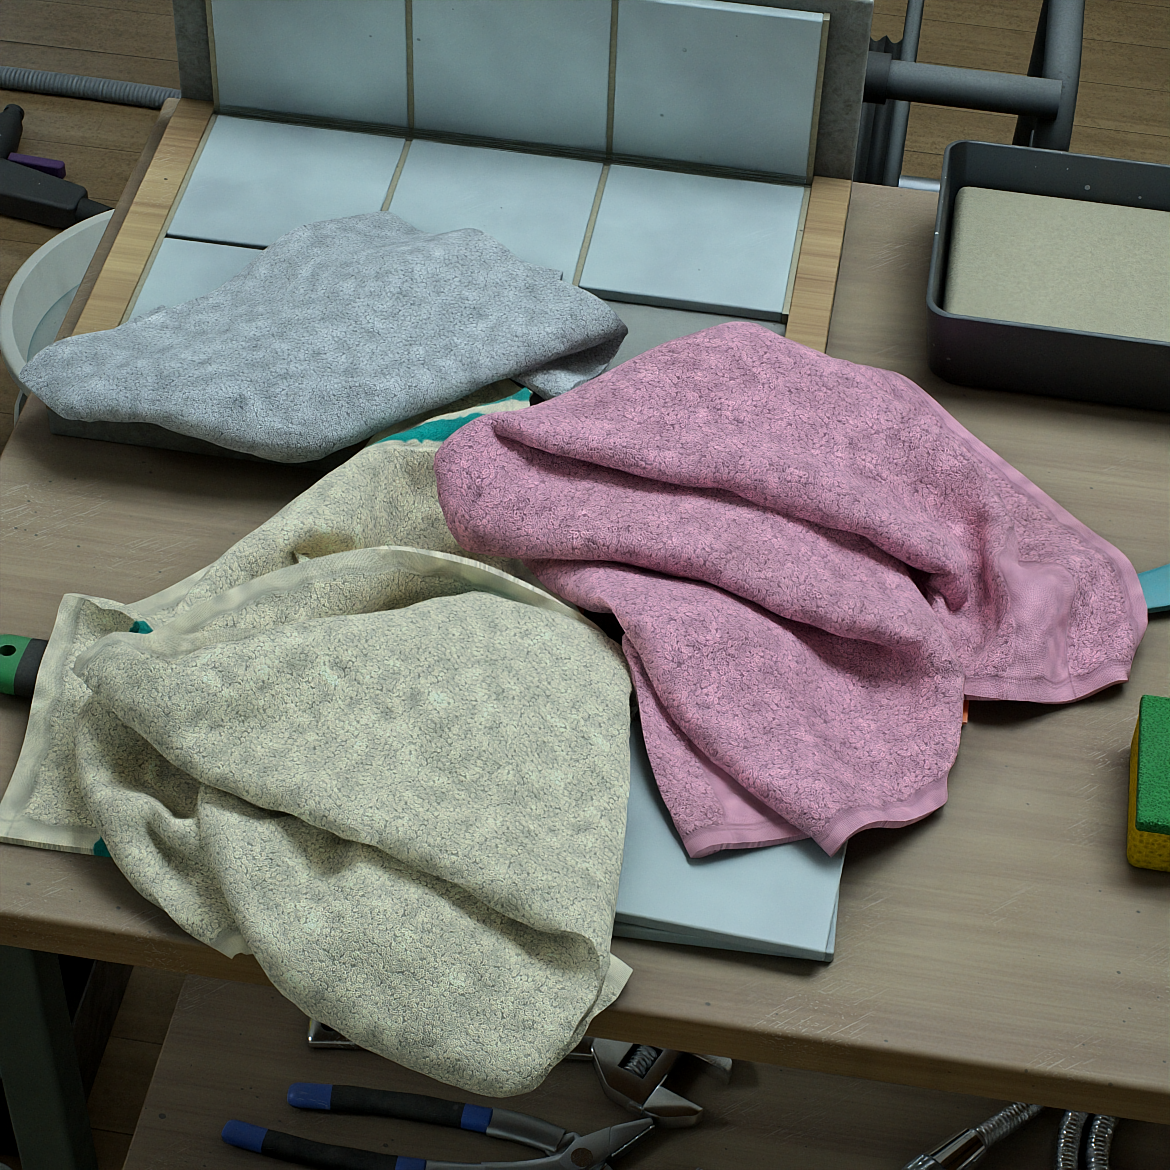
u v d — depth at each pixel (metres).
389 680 1.102
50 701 1.145
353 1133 1.533
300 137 1.404
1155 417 1.311
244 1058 1.565
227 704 1.085
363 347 1.246
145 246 1.340
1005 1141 1.541
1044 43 1.775
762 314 1.322
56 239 2.085
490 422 1.186
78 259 2.104
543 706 1.112
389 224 1.345
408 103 1.397
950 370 1.311
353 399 1.231
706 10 1.326
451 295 1.265
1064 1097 1.059
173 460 1.271
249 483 1.262
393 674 1.104
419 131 1.405
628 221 1.364
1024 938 1.094
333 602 1.137
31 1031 1.214
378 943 1.046
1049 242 1.354
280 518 1.184
